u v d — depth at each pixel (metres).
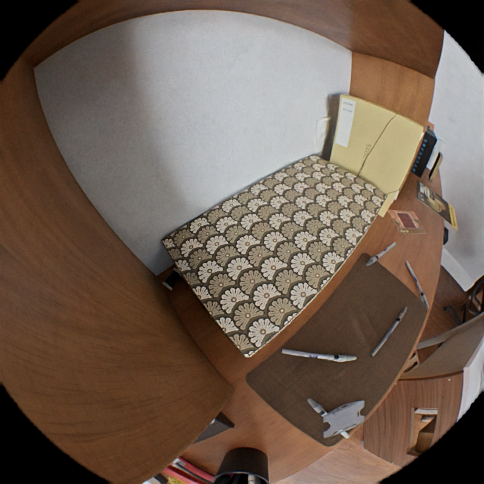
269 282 0.266
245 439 0.156
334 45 0.258
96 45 0.065
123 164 0.212
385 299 0.296
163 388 0.091
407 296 0.285
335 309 0.306
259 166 0.410
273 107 0.319
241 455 0.113
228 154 0.332
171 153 0.256
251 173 0.407
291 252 0.296
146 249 0.333
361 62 0.308
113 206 0.236
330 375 0.224
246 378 0.241
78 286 0.086
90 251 0.135
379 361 0.215
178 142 0.251
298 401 0.201
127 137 0.192
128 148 0.203
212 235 0.334
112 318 0.106
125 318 0.127
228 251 0.308
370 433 0.269
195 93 0.212
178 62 0.159
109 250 0.191
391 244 0.384
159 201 0.294
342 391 0.196
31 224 0.055
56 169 0.110
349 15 0.071
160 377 0.102
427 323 0.694
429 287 0.281
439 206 0.451
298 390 0.216
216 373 0.233
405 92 0.266
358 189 0.392
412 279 0.309
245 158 0.367
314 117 0.420
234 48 0.183
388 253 0.369
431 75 0.125
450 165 0.590
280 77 0.273
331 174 0.437
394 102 0.327
